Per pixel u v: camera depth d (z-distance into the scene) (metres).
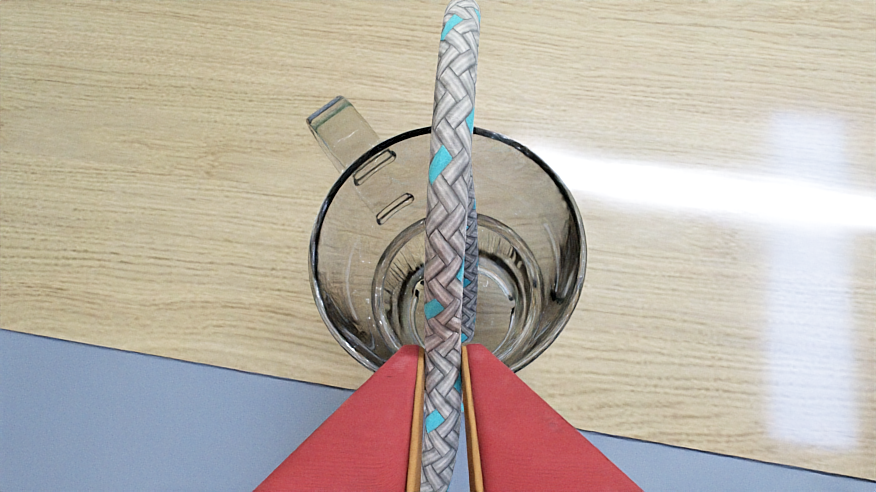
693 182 0.293
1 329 0.300
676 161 0.297
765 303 0.274
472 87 0.131
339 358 0.281
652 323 0.275
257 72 0.329
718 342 0.271
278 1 0.342
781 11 0.316
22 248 0.309
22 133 0.329
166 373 0.287
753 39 0.312
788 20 0.314
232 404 0.281
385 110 0.317
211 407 0.281
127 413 0.283
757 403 0.262
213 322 0.291
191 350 0.288
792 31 0.312
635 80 0.311
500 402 0.123
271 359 0.283
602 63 0.315
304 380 0.279
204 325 0.291
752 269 0.279
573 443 0.107
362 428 0.113
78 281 0.302
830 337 0.268
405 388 0.130
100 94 0.333
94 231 0.309
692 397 0.265
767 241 0.282
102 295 0.299
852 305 0.271
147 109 0.328
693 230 0.286
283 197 0.307
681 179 0.294
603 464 0.100
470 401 0.125
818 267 0.277
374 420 0.116
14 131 0.330
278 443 0.274
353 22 0.334
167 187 0.313
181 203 0.310
